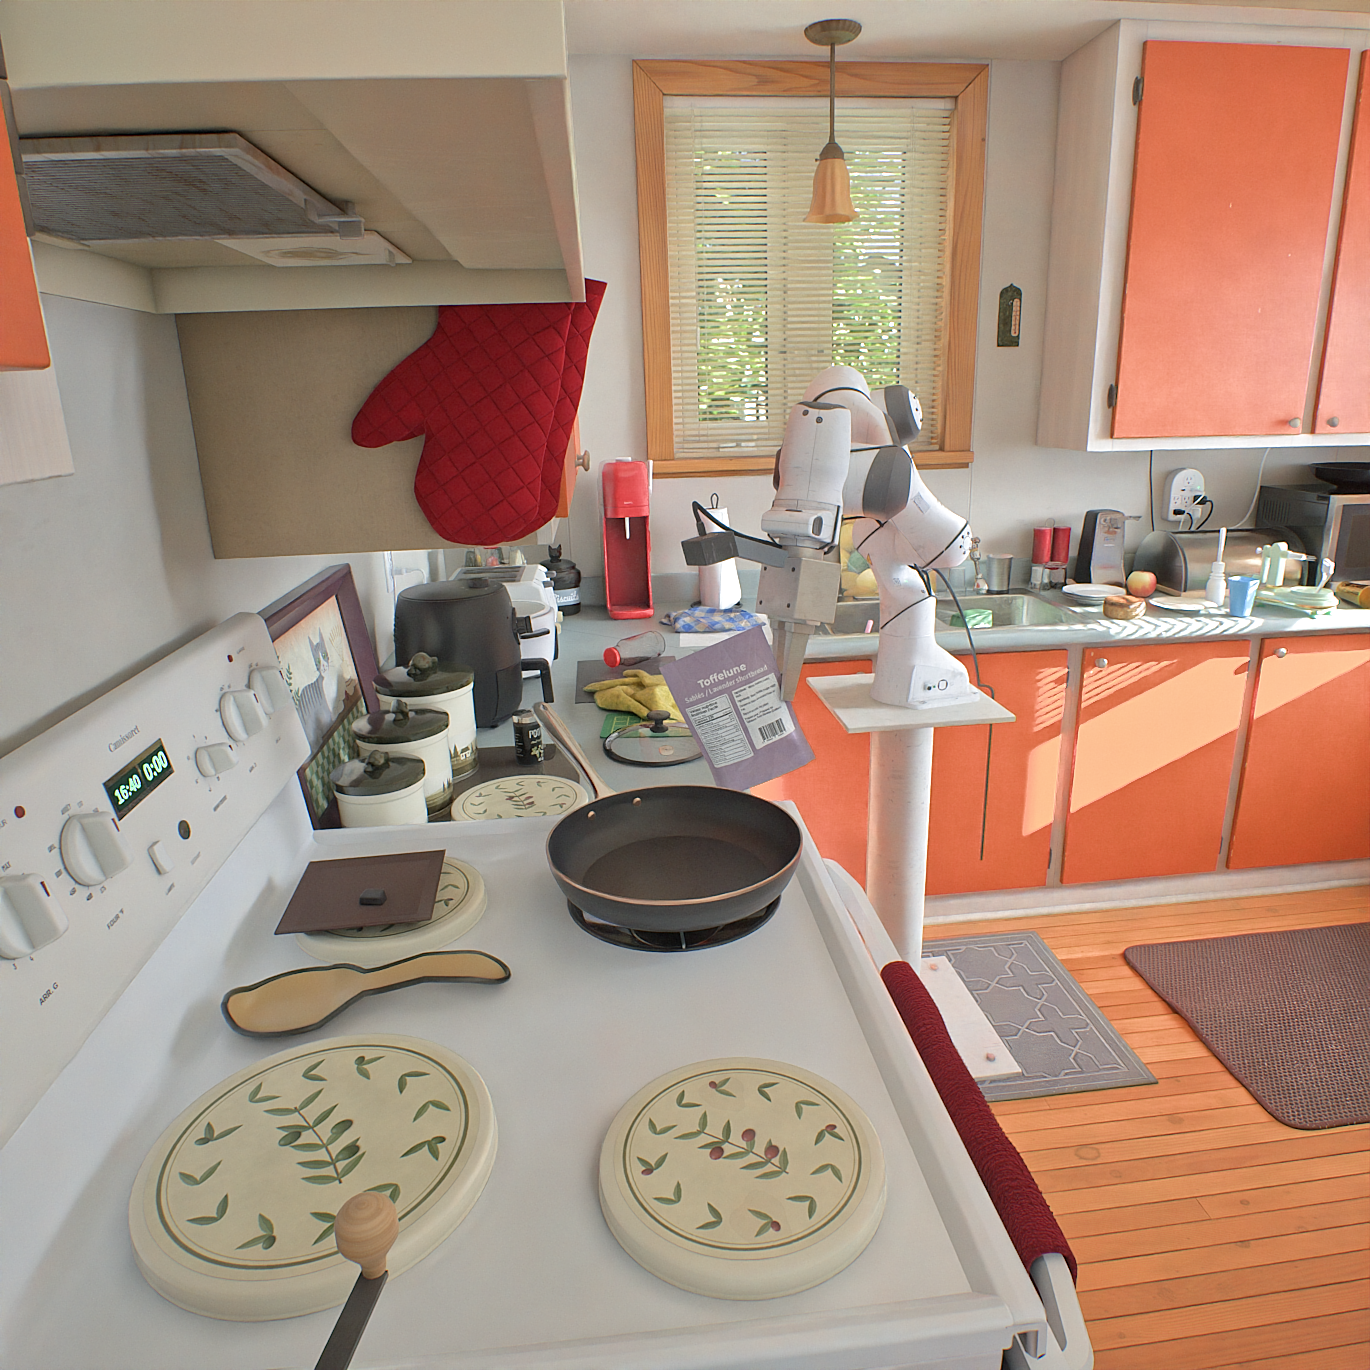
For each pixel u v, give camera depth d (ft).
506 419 3.356
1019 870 8.533
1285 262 7.923
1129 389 8.105
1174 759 8.368
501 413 3.352
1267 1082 6.440
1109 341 8.030
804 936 3.135
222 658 3.212
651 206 8.233
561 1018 2.751
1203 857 8.705
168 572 3.247
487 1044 2.645
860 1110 2.275
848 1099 2.312
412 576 7.469
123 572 2.935
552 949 3.100
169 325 3.339
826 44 7.526
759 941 3.114
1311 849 8.812
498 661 5.675
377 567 6.317
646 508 8.344
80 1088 2.163
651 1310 1.848
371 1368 1.714
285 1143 2.208
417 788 4.145
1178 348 8.045
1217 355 8.097
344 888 3.308
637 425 8.824
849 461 4.028
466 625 5.520
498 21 0.972
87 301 2.785
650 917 2.958
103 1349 1.777
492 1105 2.335
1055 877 8.670
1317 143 7.662
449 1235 2.027
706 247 8.491
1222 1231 5.331
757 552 3.826
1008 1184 2.385
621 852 3.612
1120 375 8.062
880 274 8.733
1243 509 9.688
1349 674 8.307
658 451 8.853
